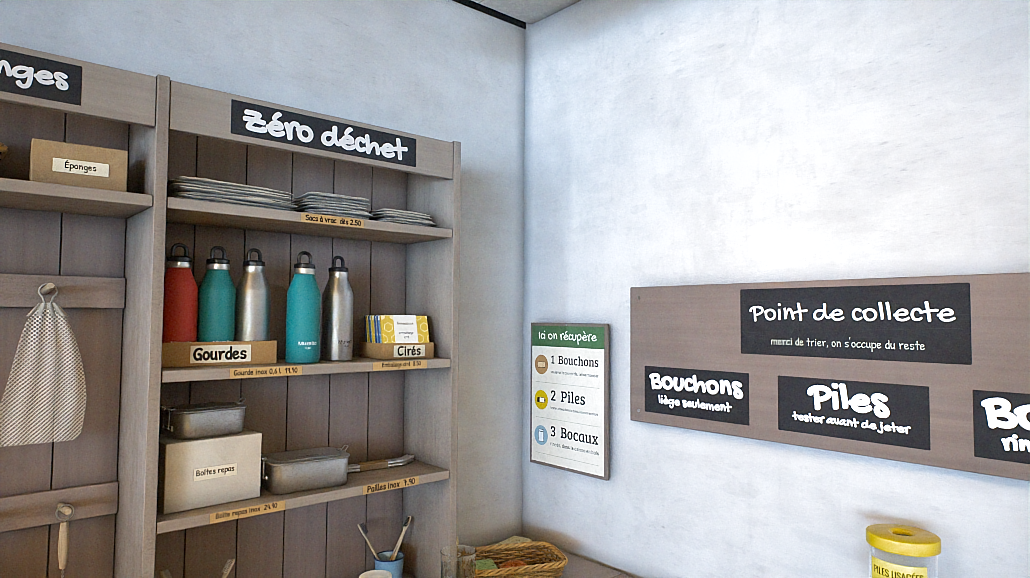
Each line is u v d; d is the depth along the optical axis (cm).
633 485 183.7
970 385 121.9
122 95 122.4
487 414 208.8
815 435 142.6
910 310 129.7
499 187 214.8
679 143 176.3
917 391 128.3
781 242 154.2
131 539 128.5
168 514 129.3
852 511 140.5
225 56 159.3
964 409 122.5
